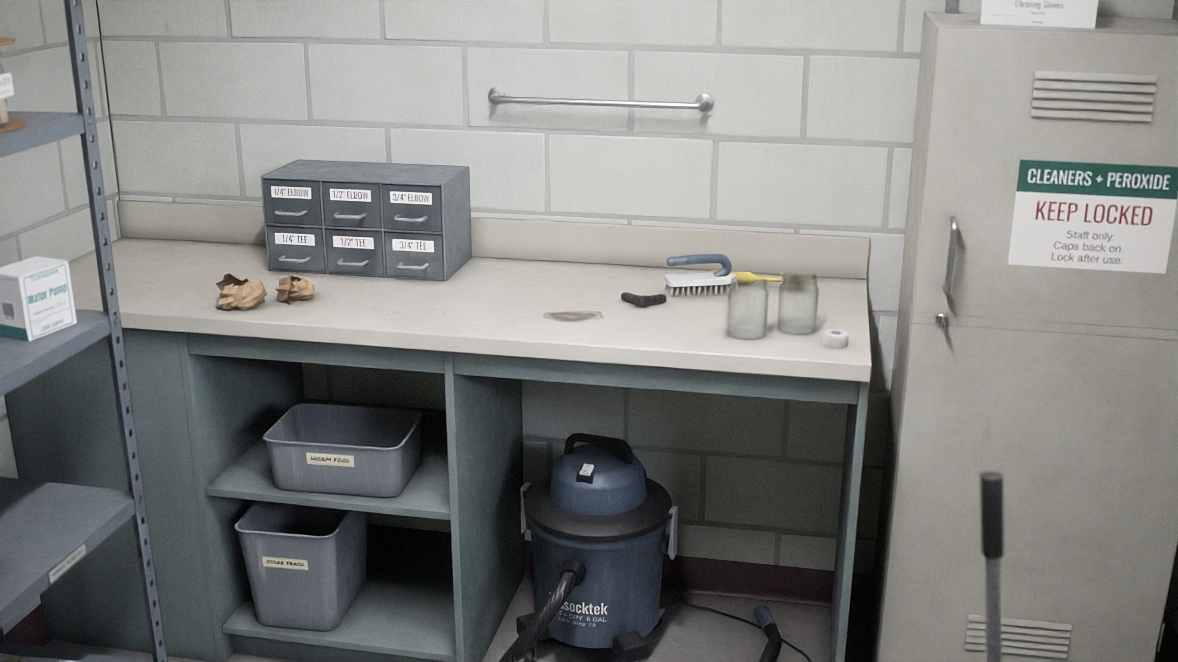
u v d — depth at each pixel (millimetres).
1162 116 2222
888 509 2710
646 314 2584
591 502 2730
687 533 3174
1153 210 2280
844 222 2827
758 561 3160
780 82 2751
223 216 3111
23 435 2787
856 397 2366
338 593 2839
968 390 2466
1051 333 2395
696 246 2892
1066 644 2603
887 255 2831
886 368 2921
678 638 3008
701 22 2742
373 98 2952
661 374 2430
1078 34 2205
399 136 2970
